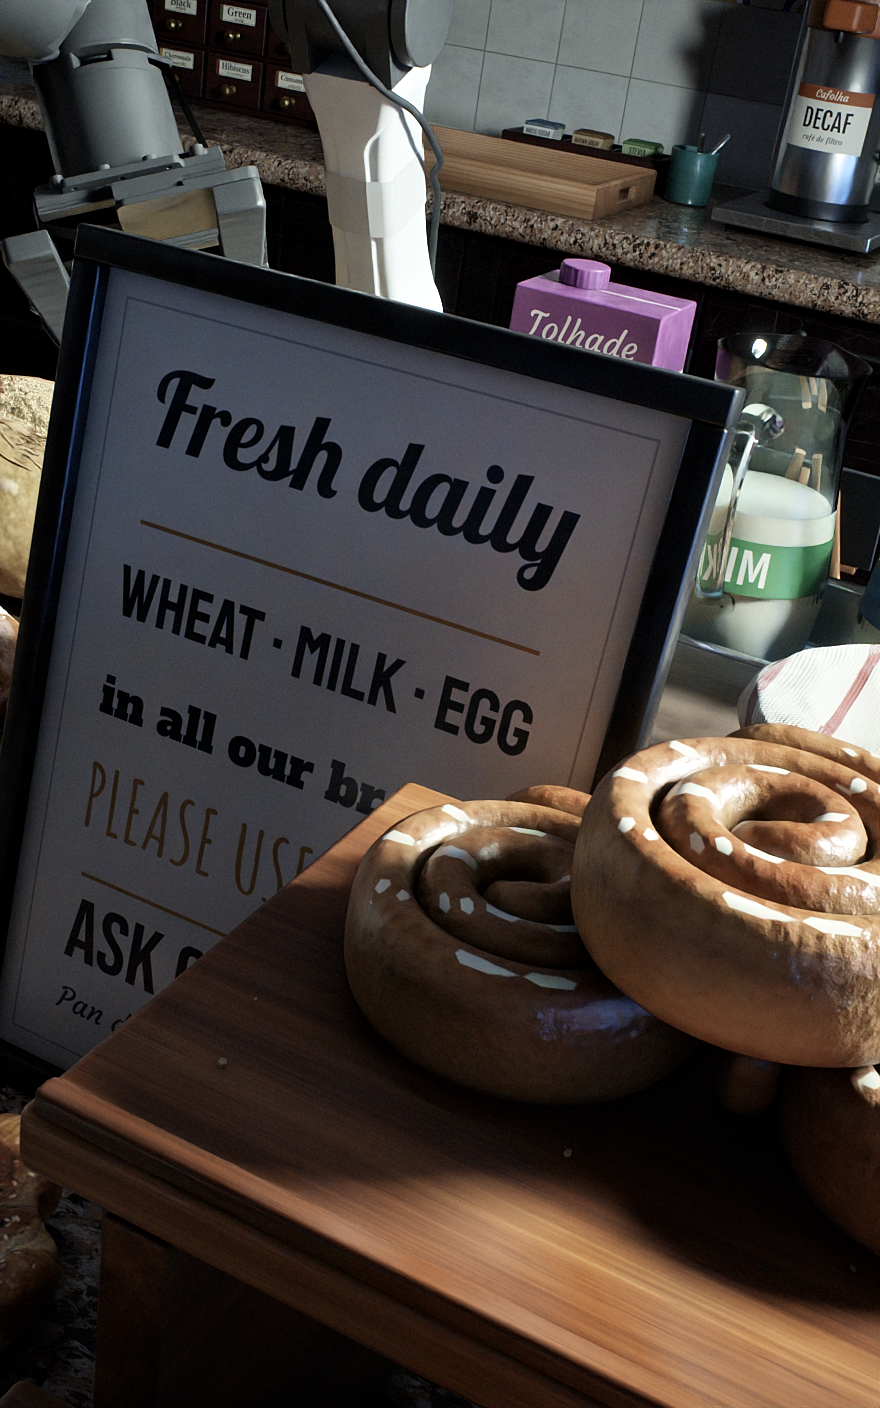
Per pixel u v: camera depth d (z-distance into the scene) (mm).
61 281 672
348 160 971
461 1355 282
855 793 337
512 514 476
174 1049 337
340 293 480
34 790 576
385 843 362
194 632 533
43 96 688
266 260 751
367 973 343
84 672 556
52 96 683
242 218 663
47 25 646
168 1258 312
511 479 474
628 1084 336
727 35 2830
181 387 517
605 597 469
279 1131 320
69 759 566
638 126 2960
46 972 590
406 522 492
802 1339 289
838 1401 278
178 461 523
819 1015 292
